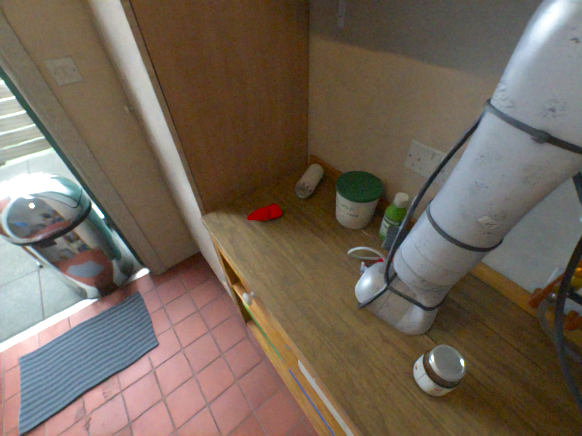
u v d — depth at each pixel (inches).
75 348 57.11
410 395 21.44
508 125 7.01
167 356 55.65
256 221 35.66
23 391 51.56
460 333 24.72
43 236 49.68
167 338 58.25
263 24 28.92
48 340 58.69
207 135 31.94
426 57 23.60
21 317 62.64
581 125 5.98
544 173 6.88
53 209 49.39
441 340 24.33
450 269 10.47
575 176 8.91
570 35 5.61
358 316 26.13
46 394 51.22
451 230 9.54
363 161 35.49
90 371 53.85
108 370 53.78
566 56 5.74
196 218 45.80
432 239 10.33
